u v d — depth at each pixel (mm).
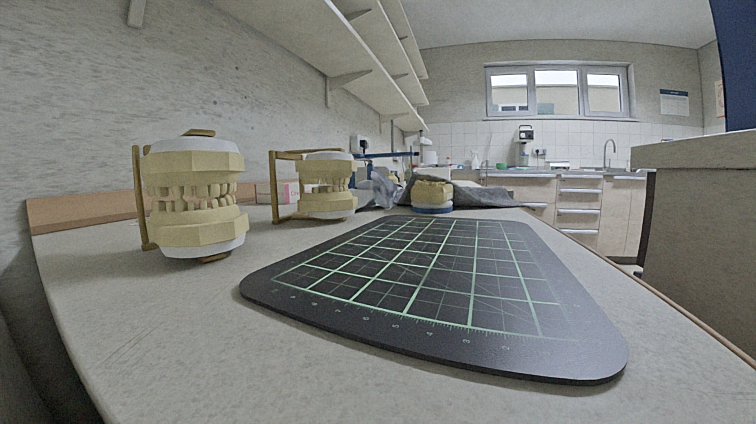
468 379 58
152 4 295
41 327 175
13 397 75
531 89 2385
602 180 1741
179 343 67
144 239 162
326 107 898
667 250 180
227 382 55
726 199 112
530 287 103
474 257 148
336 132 982
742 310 86
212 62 438
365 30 939
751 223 88
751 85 92
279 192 478
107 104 265
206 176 137
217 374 57
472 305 92
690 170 152
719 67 1296
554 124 2301
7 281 144
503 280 113
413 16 2037
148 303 89
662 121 1849
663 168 188
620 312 76
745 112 102
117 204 285
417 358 67
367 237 204
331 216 275
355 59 738
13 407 67
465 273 124
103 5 222
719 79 1330
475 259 144
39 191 188
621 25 1641
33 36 148
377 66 795
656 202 201
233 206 165
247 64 530
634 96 1948
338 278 122
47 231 192
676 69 1685
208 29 414
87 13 205
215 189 145
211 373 57
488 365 59
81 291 87
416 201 354
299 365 65
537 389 51
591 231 1794
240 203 512
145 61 310
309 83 784
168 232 127
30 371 147
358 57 724
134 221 289
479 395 52
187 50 380
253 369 61
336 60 739
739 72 100
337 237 205
